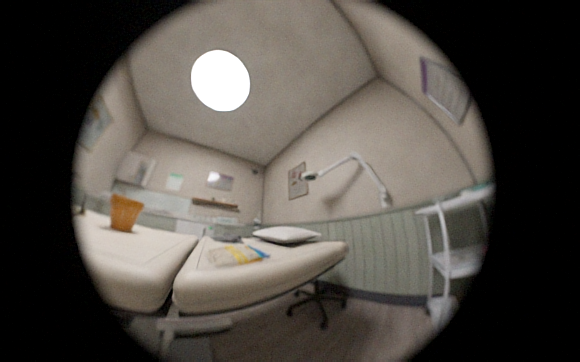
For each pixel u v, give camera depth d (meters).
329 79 0.983
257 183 2.830
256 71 0.913
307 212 1.459
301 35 0.502
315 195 1.412
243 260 0.213
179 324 0.218
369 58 0.572
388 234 0.627
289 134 2.036
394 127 0.676
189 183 1.744
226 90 1.064
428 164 0.432
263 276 0.178
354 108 1.079
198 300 0.093
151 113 0.970
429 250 0.306
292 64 0.843
